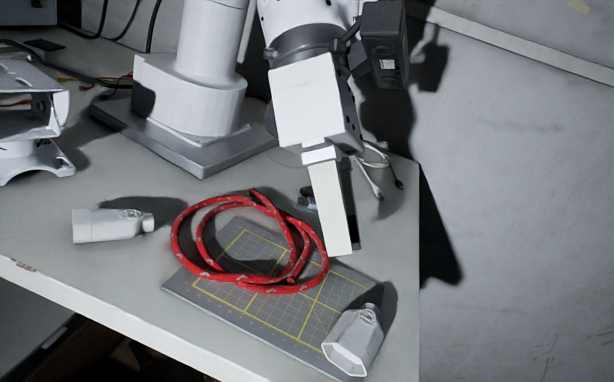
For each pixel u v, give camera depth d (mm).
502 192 771
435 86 721
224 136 546
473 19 659
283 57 329
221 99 507
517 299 863
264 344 302
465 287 886
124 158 463
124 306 293
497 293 870
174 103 501
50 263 305
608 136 681
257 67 796
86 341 856
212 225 407
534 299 852
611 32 619
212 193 457
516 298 863
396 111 759
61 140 455
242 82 551
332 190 309
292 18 322
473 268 860
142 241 356
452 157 768
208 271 333
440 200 813
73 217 324
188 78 495
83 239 320
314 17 320
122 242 347
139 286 312
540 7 628
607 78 632
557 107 682
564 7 620
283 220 433
